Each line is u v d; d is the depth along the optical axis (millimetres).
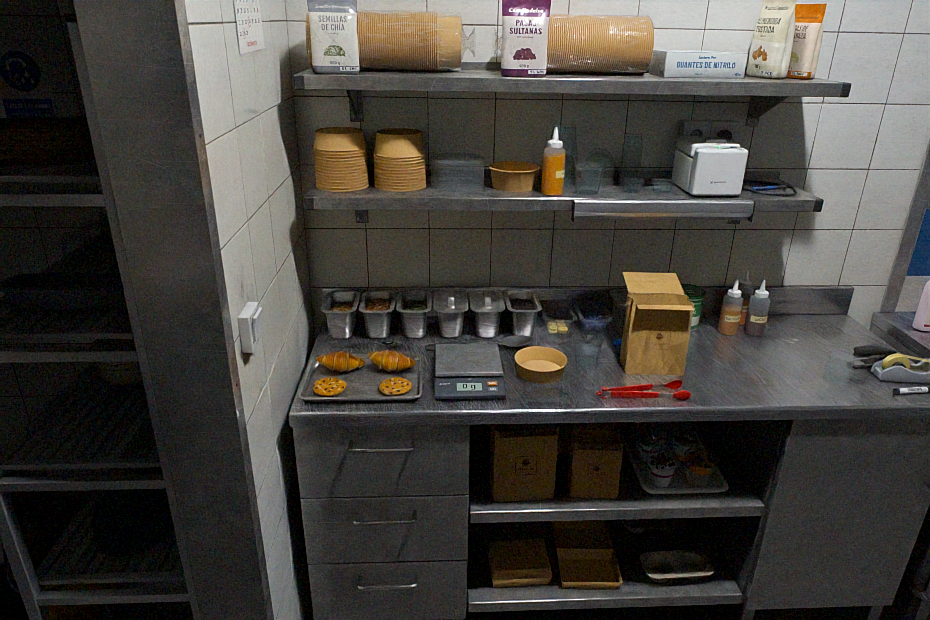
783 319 2233
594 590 2038
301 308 2010
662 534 2266
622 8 1862
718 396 1765
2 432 2308
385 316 2004
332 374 1830
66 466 1451
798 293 2239
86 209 2009
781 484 1841
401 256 2126
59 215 2011
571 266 2172
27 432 1555
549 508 1865
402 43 1706
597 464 1872
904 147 2071
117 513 1719
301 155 1978
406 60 1735
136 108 1096
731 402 1738
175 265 1210
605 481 1891
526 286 2194
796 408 1726
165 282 1222
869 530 1930
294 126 1924
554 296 2193
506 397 1739
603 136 2005
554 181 1805
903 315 2276
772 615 2208
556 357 1899
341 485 1759
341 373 1836
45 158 1269
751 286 2239
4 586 2257
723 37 1909
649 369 1861
